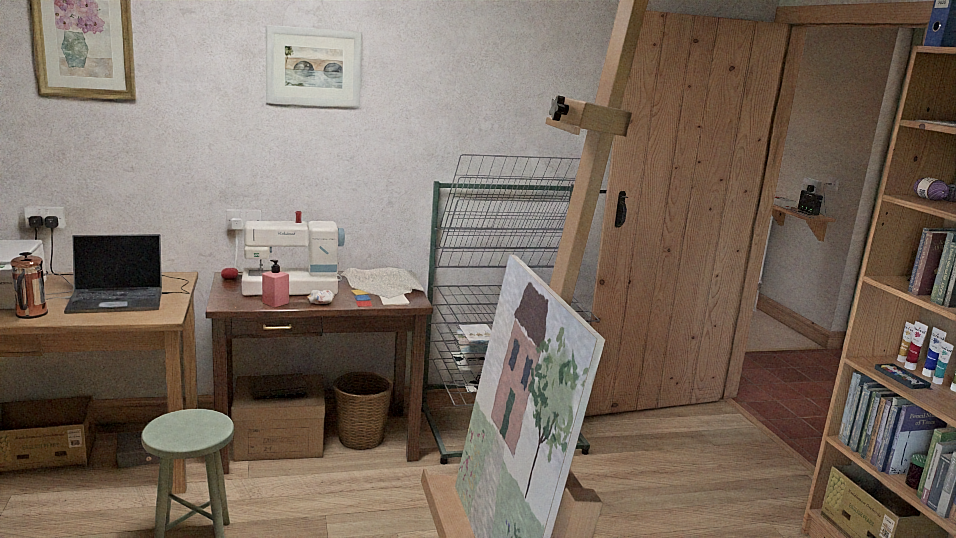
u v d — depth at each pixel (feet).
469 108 11.473
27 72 9.934
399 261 11.943
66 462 10.312
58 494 9.793
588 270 12.791
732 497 10.832
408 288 10.928
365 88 11.020
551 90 11.693
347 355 12.213
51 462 10.249
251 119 10.774
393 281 11.288
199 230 11.067
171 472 8.959
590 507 4.287
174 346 9.378
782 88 12.292
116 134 10.414
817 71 17.075
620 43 4.433
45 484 9.976
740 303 13.388
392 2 10.752
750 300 13.448
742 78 11.863
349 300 10.431
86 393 11.393
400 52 10.985
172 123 10.542
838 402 9.538
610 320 12.401
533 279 5.113
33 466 10.191
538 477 4.604
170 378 9.488
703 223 12.449
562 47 11.531
